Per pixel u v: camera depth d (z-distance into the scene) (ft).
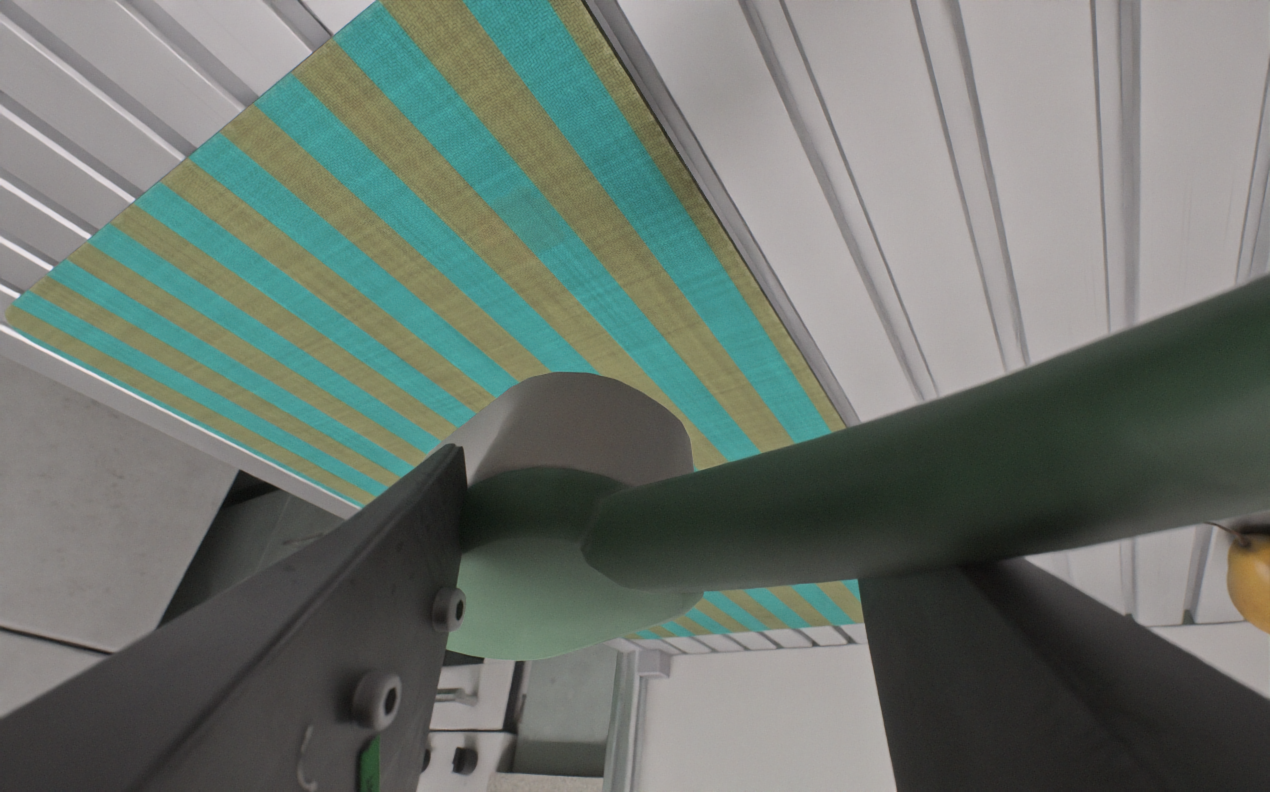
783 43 0.627
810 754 2.042
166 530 5.394
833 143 0.709
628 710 2.352
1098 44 0.603
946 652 0.233
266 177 0.755
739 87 0.627
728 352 0.944
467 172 0.724
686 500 0.265
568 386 0.371
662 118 0.690
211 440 1.342
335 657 0.213
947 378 0.965
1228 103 0.599
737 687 2.284
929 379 1.032
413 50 0.615
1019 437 0.174
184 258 0.881
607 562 0.308
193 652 0.181
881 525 0.209
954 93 0.653
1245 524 1.250
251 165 0.743
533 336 0.953
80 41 0.648
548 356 0.989
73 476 4.963
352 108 0.671
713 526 0.253
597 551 0.309
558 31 0.589
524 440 0.345
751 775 2.101
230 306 0.957
